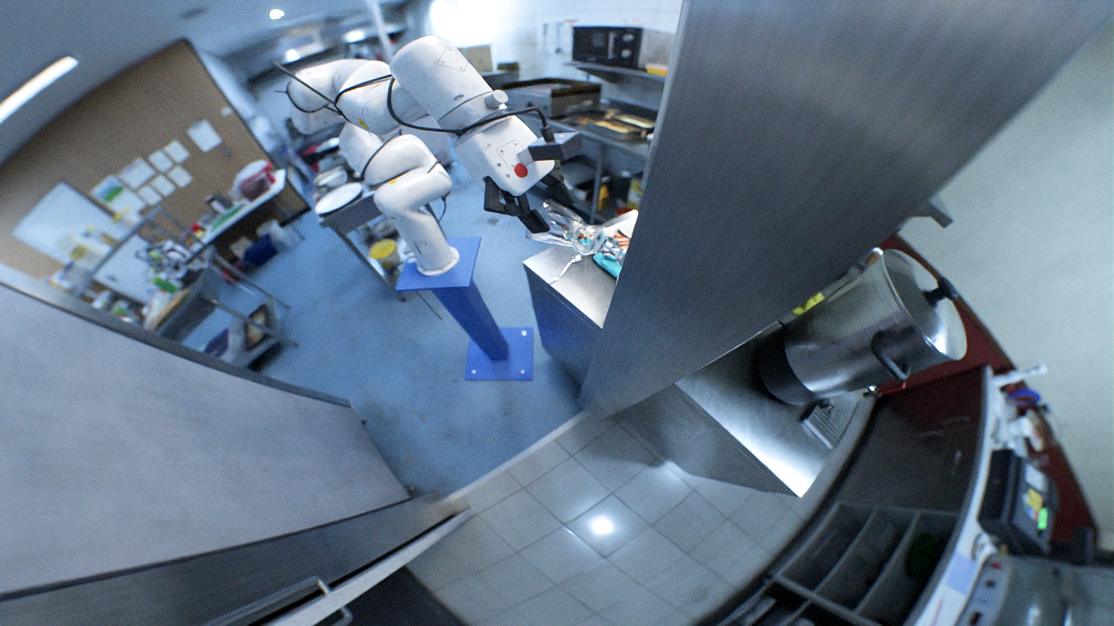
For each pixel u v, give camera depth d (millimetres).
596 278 729
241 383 594
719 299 227
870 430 1231
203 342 1513
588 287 714
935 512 405
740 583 856
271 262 2006
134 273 1008
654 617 788
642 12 769
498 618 787
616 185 2025
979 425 462
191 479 239
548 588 908
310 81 200
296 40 1187
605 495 1187
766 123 97
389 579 739
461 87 188
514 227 2091
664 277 266
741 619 637
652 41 786
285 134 2604
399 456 1246
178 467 226
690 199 178
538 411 1406
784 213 130
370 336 1603
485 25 1387
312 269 1920
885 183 71
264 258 1962
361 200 976
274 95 1914
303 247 2083
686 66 97
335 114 322
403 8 1515
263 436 553
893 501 628
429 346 1579
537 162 298
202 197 1284
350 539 476
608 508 1151
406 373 1489
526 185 297
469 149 245
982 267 484
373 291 1784
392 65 152
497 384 1475
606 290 710
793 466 477
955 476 430
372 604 537
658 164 174
